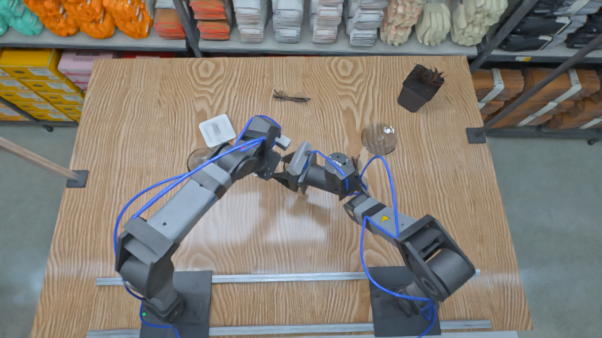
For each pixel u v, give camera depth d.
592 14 1.135
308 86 1.137
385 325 0.856
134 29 1.191
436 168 1.039
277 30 1.181
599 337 1.654
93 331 0.847
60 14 1.142
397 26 1.173
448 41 1.261
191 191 0.546
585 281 1.746
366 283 0.916
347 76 1.154
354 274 0.905
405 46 1.249
